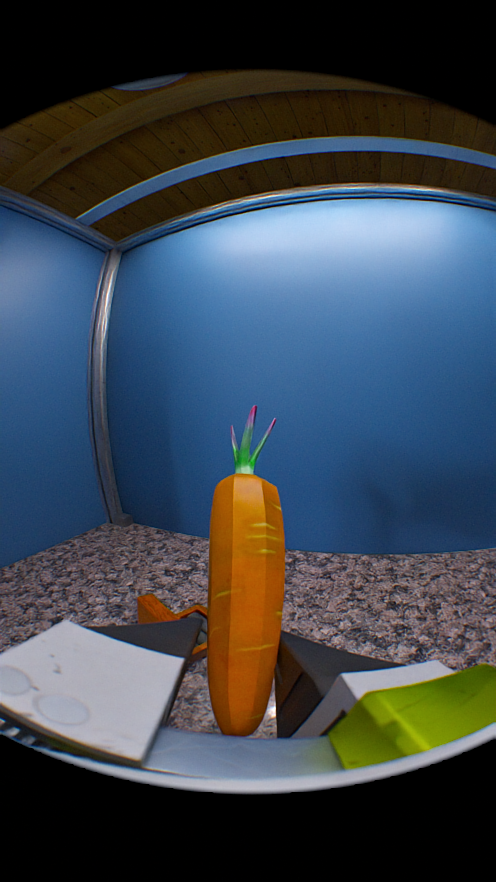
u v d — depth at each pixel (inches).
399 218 9.66
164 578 11.58
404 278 10.75
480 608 5.99
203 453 16.04
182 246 14.85
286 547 15.01
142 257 16.14
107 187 21.07
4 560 9.56
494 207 5.96
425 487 11.97
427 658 4.26
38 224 8.77
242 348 14.40
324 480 13.79
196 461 16.28
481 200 5.89
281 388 13.97
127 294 16.88
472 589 7.54
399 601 8.35
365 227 10.65
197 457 16.22
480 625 4.93
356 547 13.55
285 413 14.07
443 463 11.53
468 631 4.89
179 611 8.81
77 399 16.85
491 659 2.74
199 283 14.77
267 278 13.31
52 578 9.74
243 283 13.82
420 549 12.23
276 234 12.57
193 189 26.89
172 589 10.59
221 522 3.54
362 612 8.12
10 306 10.20
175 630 2.05
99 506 18.35
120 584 10.50
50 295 12.82
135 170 18.10
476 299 9.48
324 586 10.63
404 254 10.35
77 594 8.87
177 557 14.05
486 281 8.89
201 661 5.63
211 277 14.44
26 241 8.84
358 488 13.22
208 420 15.64
